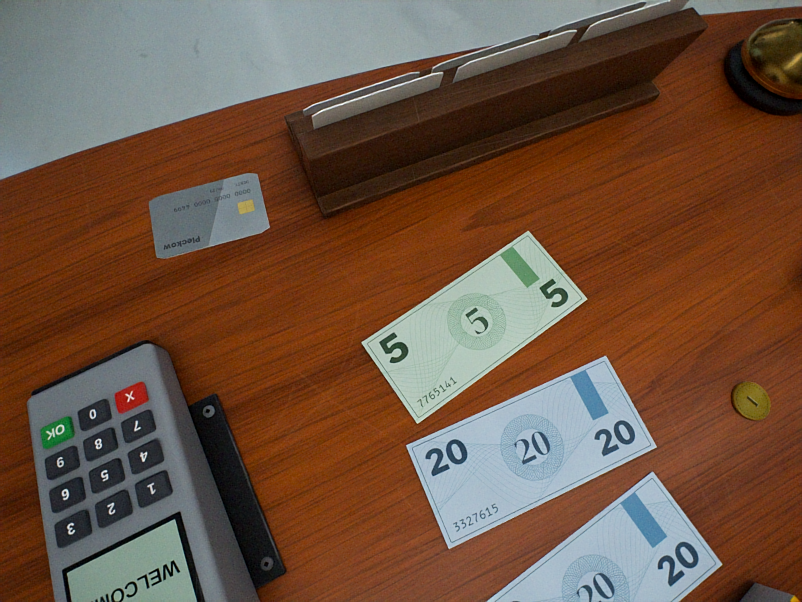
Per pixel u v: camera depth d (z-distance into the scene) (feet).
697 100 1.297
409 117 0.962
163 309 1.085
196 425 0.989
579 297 1.098
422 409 1.014
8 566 0.908
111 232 1.148
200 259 1.126
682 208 1.184
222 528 0.867
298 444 0.992
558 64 1.013
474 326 1.078
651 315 1.091
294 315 1.083
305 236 1.148
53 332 1.065
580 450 0.991
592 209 1.180
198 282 1.107
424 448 0.987
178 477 0.832
